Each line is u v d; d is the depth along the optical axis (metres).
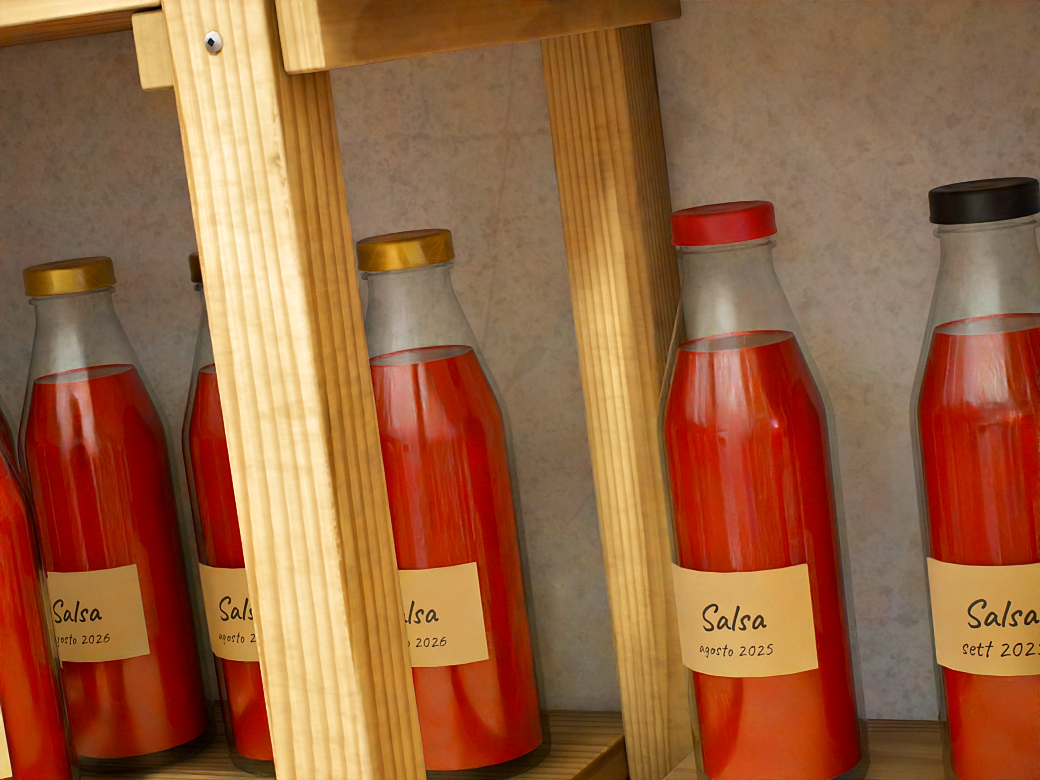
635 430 1.031
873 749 1.006
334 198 0.776
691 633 0.951
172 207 1.170
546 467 1.105
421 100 1.094
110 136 1.179
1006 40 0.965
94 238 1.196
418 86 1.093
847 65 0.997
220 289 0.768
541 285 1.086
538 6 0.886
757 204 0.939
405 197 1.109
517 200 1.082
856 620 1.049
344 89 1.112
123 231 1.187
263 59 0.743
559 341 1.088
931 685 1.039
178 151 1.162
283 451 0.770
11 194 1.215
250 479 0.779
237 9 0.743
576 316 1.033
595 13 0.934
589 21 0.928
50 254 1.211
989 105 0.973
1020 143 0.971
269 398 0.768
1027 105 0.966
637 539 1.042
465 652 1.008
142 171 1.174
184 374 1.188
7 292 1.229
